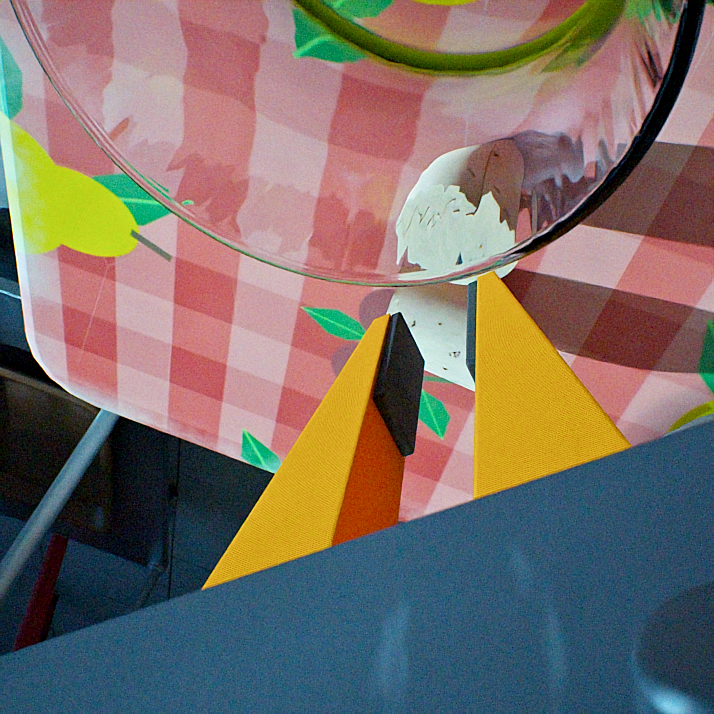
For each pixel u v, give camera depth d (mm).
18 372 1314
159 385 253
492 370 119
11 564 988
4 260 1430
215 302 222
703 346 187
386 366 140
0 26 184
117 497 1542
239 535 111
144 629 51
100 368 256
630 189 167
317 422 131
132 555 1678
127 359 249
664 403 201
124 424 1378
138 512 1557
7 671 55
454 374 184
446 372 185
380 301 205
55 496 1050
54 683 51
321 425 129
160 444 1387
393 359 143
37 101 195
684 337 187
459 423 226
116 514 1586
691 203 165
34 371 1351
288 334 222
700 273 175
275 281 211
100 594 2218
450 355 182
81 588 2223
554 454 94
